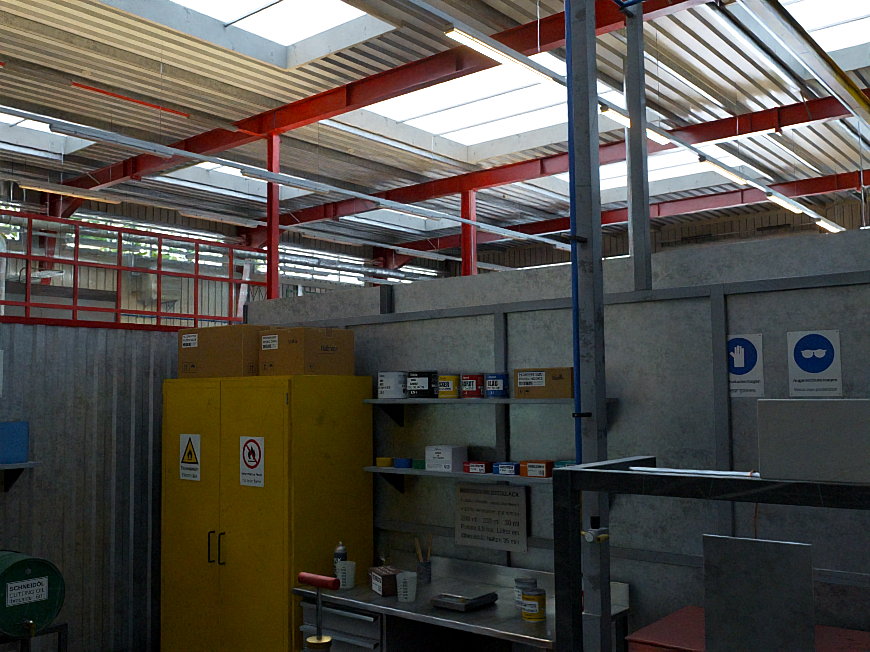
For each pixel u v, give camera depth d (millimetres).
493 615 3622
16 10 9506
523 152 15600
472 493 4344
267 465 4419
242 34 10790
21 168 15872
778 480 1050
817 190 17036
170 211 19527
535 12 9864
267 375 4717
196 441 4820
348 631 3975
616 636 3711
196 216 13845
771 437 1062
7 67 9628
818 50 9517
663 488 1145
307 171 16851
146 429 5306
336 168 16475
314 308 5521
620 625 3702
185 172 17069
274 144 12563
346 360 4723
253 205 19615
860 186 16447
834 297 3312
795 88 11926
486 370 4365
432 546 4530
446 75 10479
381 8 9719
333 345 4662
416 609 3738
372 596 3986
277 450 4375
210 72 11517
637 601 3770
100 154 15327
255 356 4842
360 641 3883
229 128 12016
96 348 5069
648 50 10677
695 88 11908
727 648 1257
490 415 4334
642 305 3832
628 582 3802
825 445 1021
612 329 3921
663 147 13950
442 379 4302
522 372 3945
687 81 11634
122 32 10225
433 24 10098
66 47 10549
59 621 4786
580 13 3507
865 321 3236
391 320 4772
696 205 18652
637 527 3789
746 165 16050
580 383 3417
